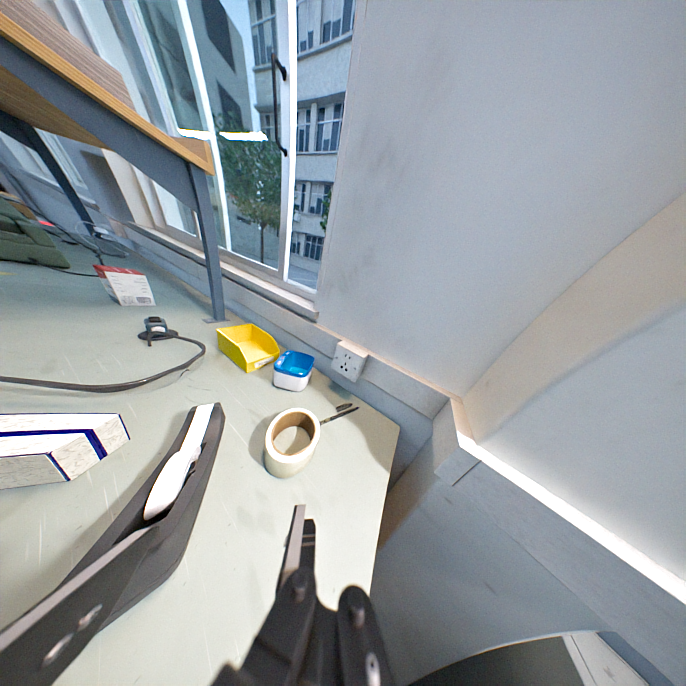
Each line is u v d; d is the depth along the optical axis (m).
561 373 0.178
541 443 0.200
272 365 0.487
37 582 0.185
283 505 0.234
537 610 0.256
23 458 0.205
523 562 0.247
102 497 0.221
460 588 0.312
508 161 0.239
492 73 0.238
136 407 0.305
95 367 0.361
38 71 0.341
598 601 0.199
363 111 0.313
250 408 0.345
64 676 0.163
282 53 0.442
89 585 0.067
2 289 0.527
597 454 0.183
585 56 0.212
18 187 2.491
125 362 0.382
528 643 0.318
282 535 0.214
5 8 0.351
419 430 0.404
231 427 0.304
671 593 0.175
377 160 0.315
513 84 0.231
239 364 0.442
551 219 0.231
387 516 0.437
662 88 0.199
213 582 0.187
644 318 0.153
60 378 0.333
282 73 0.445
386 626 0.455
